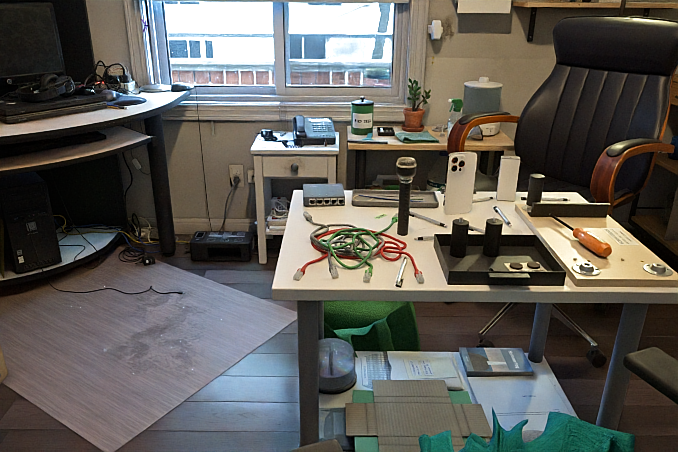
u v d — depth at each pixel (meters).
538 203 1.253
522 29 2.571
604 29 1.997
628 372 1.107
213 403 1.754
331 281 1.017
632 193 1.915
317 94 2.751
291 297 0.999
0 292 2.377
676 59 1.867
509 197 1.405
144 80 2.656
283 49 2.670
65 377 1.862
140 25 2.565
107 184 2.715
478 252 1.129
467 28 2.571
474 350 1.613
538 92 2.201
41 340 2.056
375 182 2.667
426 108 2.711
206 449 1.578
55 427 1.653
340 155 2.803
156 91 2.547
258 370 1.907
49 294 2.365
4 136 1.781
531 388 1.478
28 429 1.645
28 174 2.358
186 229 2.948
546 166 2.226
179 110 2.710
